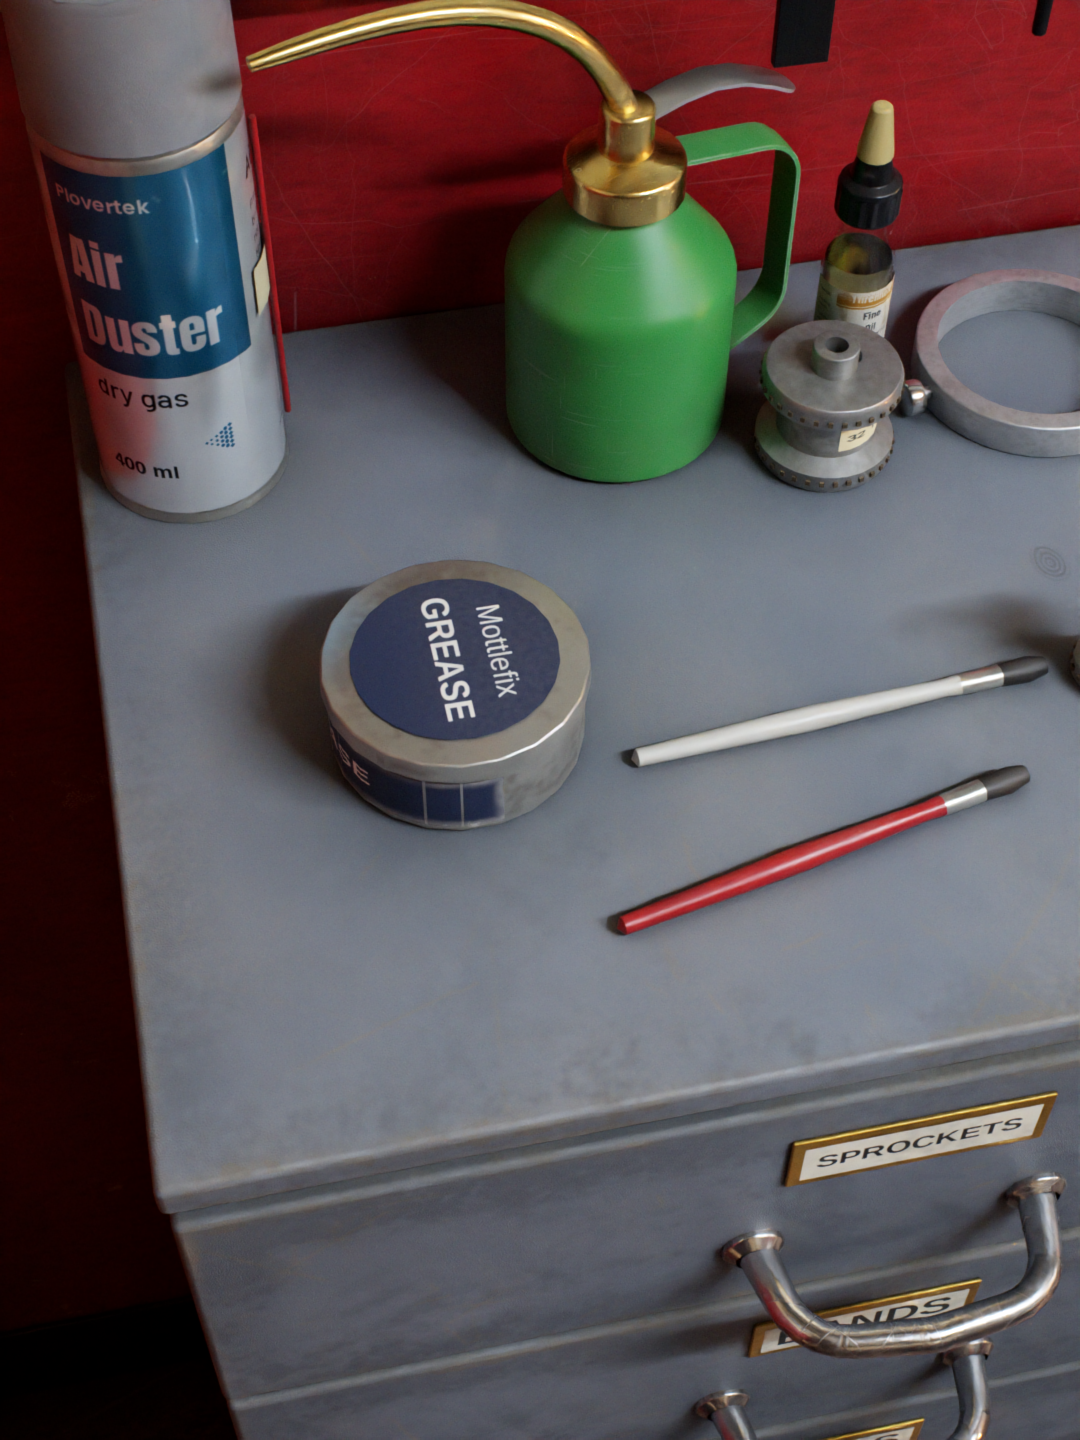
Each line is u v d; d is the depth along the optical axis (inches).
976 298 30.82
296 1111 22.99
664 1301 27.55
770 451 28.87
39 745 37.06
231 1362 26.12
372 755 24.47
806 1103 24.10
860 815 25.50
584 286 26.70
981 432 29.28
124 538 28.26
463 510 28.62
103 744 37.41
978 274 30.87
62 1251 52.11
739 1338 29.14
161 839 25.21
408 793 24.78
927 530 28.44
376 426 29.62
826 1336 25.76
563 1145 23.74
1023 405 29.97
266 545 28.19
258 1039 23.54
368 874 24.92
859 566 28.03
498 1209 24.35
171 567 27.94
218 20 23.38
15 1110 46.44
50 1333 55.21
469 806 24.85
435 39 27.72
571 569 27.96
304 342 30.69
